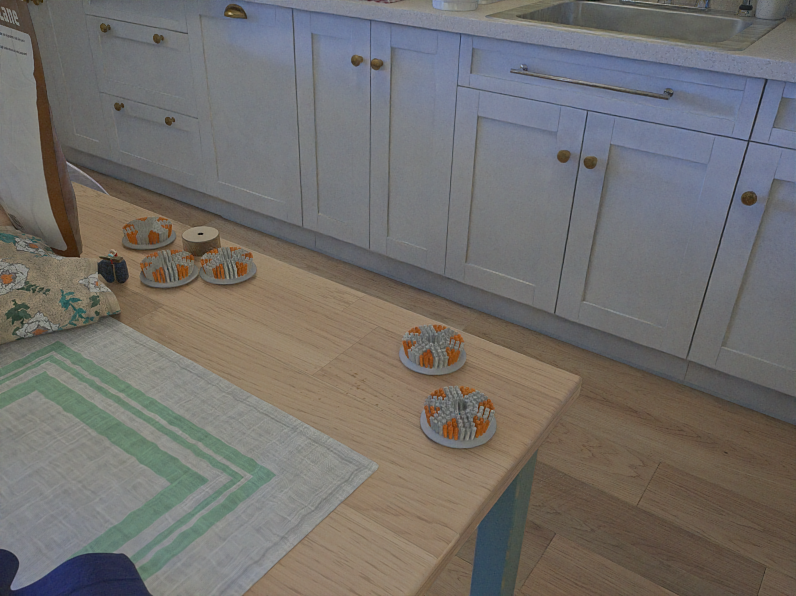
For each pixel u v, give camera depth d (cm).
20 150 67.5
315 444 49.6
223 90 252.7
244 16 231.0
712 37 194.4
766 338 176.8
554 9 204.9
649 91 168.6
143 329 61.8
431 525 43.8
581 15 211.9
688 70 161.1
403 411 53.1
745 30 174.3
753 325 177.4
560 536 154.1
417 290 243.9
